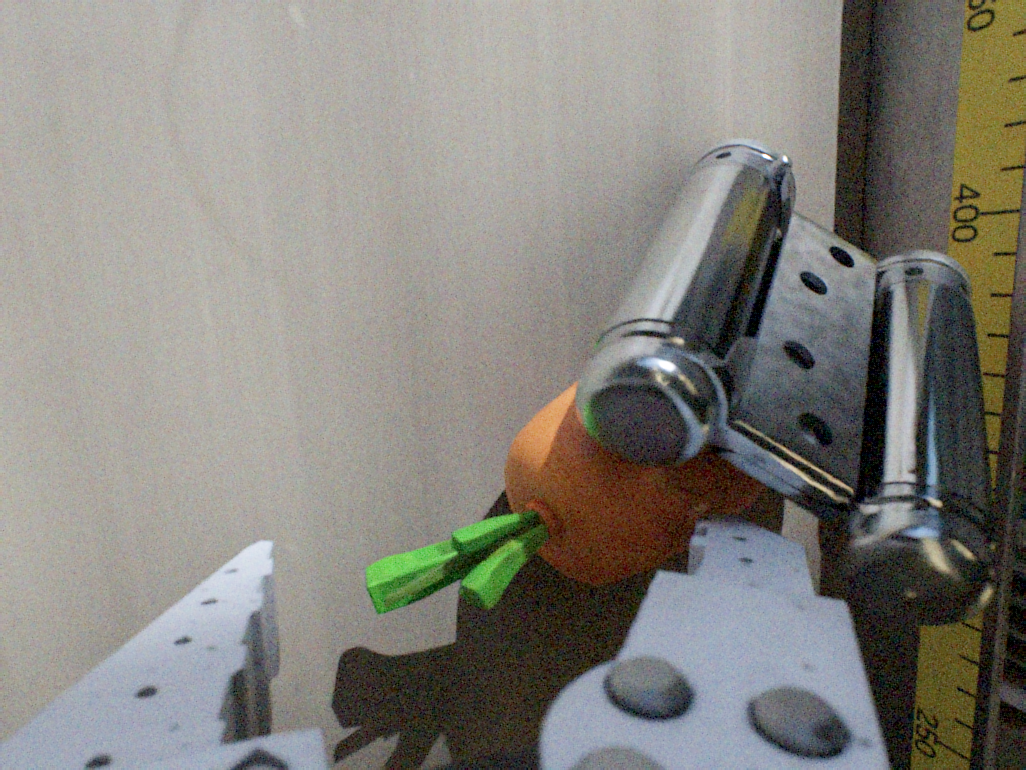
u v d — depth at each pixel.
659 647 0.053
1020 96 0.154
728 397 0.099
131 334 0.110
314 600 0.132
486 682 0.154
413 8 0.124
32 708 0.111
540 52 0.137
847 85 0.182
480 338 0.140
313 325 0.124
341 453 0.130
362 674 0.139
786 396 0.110
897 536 0.096
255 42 0.112
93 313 0.107
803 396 0.111
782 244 0.140
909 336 0.127
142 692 0.064
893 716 0.206
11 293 0.102
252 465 0.122
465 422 0.142
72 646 0.113
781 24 0.167
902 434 0.109
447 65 0.129
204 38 0.109
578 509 0.114
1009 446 0.166
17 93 0.099
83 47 0.102
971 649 0.181
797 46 0.171
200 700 0.062
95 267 0.106
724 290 0.109
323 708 0.136
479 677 0.153
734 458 0.106
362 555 0.135
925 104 0.173
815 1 0.171
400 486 0.137
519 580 0.154
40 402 0.106
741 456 0.105
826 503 0.105
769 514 0.192
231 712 0.066
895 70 0.178
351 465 0.131
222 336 0.117
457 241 0.135
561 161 0.143
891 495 0.102
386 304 0.130
